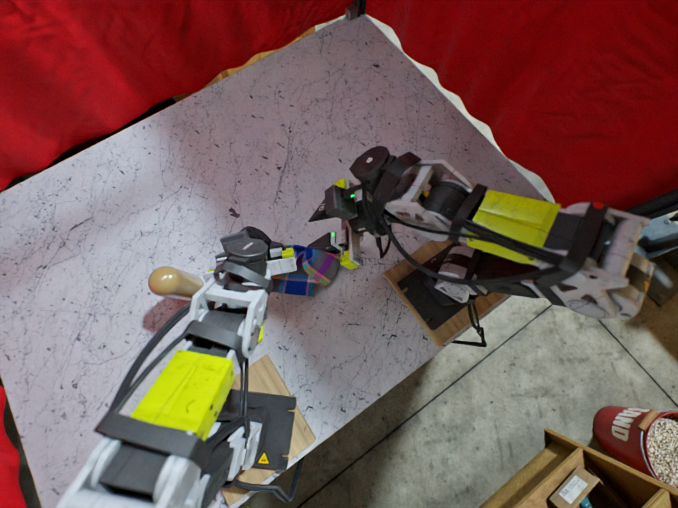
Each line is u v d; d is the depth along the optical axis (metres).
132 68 0.703
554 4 0.501
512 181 0.727
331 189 0.417
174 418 0.265
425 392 1.272
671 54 0.421
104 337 0.633
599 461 0.980
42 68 0.595
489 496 1.162
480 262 0.461
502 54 0.621
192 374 0.301
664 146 0.475
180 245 0.690
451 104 0.796
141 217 0.712
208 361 0.315
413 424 1.237
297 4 0.792
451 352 1.317
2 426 0.584
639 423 1.013
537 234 0.305
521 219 0.319
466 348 1.321
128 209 0.718
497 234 0.307
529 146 0.682
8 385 0.607
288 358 0.616
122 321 0.642
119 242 0.694
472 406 1.254
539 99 0.602
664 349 1.310
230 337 0.335
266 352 0.620
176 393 0.283
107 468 0.231
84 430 0.582
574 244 0.273
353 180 0.733
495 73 0.657
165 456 0.242
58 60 0.601
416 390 1.274
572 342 1.323
